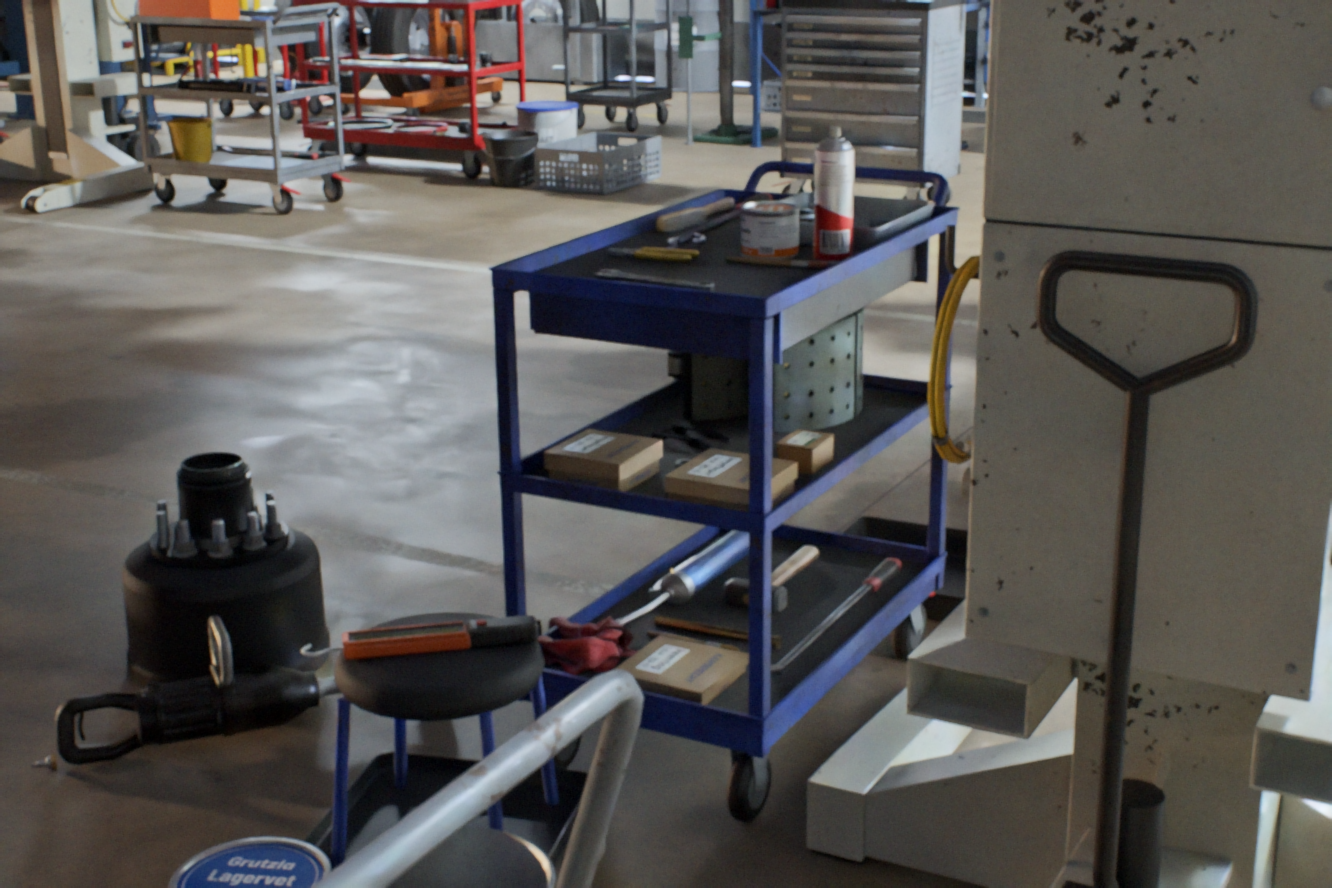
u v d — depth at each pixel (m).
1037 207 2.088
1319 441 2.010
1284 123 1.934
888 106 8.211
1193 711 2.435
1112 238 2.059
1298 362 1.998
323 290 7.077
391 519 4.560
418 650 2.713
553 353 6.111
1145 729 2.476
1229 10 1.929
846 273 3.004
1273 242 1.980
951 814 2.841
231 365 6.010
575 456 3.053
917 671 2.443
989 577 2.249
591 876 1.430
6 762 3.331
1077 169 2.054
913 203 3.445
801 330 2.972
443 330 6.436
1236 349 1.960
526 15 14.104
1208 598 2.121
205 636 3.535
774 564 3.684
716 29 13.133
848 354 3.396
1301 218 1.952
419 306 6.797
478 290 7.045
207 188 9.414
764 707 2.951
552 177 9.178
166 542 3.614
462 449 5.106
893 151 8.224
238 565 3.568
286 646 3.614
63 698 3.588
